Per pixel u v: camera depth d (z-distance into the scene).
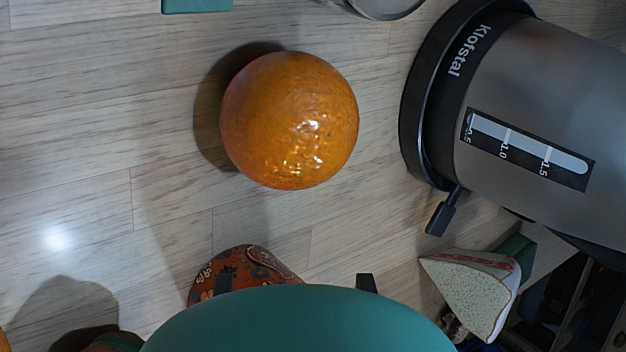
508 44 0.397
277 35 0.338
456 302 0.519
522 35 0.399
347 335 0.100
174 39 0.296
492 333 0.490
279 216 0.405
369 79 0.405
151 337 0.115
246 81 0.292
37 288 0.303
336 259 0.470
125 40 0.278
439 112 0.423
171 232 0.349
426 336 0.109
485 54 0.403
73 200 0.296
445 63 0.420
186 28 0.298
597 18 0.608
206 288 0.368
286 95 0.281
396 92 0.430
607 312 3.037
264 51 0.337
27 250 0.290
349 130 0.297
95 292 0.330
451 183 0.501
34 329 0.311
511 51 0.393
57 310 0.317
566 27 0.566
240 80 0.296
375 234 0.491
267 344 0.097
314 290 0.114
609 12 0.624
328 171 0.301
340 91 0.294
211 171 0.349
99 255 0.321
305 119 0.281
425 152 0.462
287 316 0.104
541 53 0.382
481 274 0.498
